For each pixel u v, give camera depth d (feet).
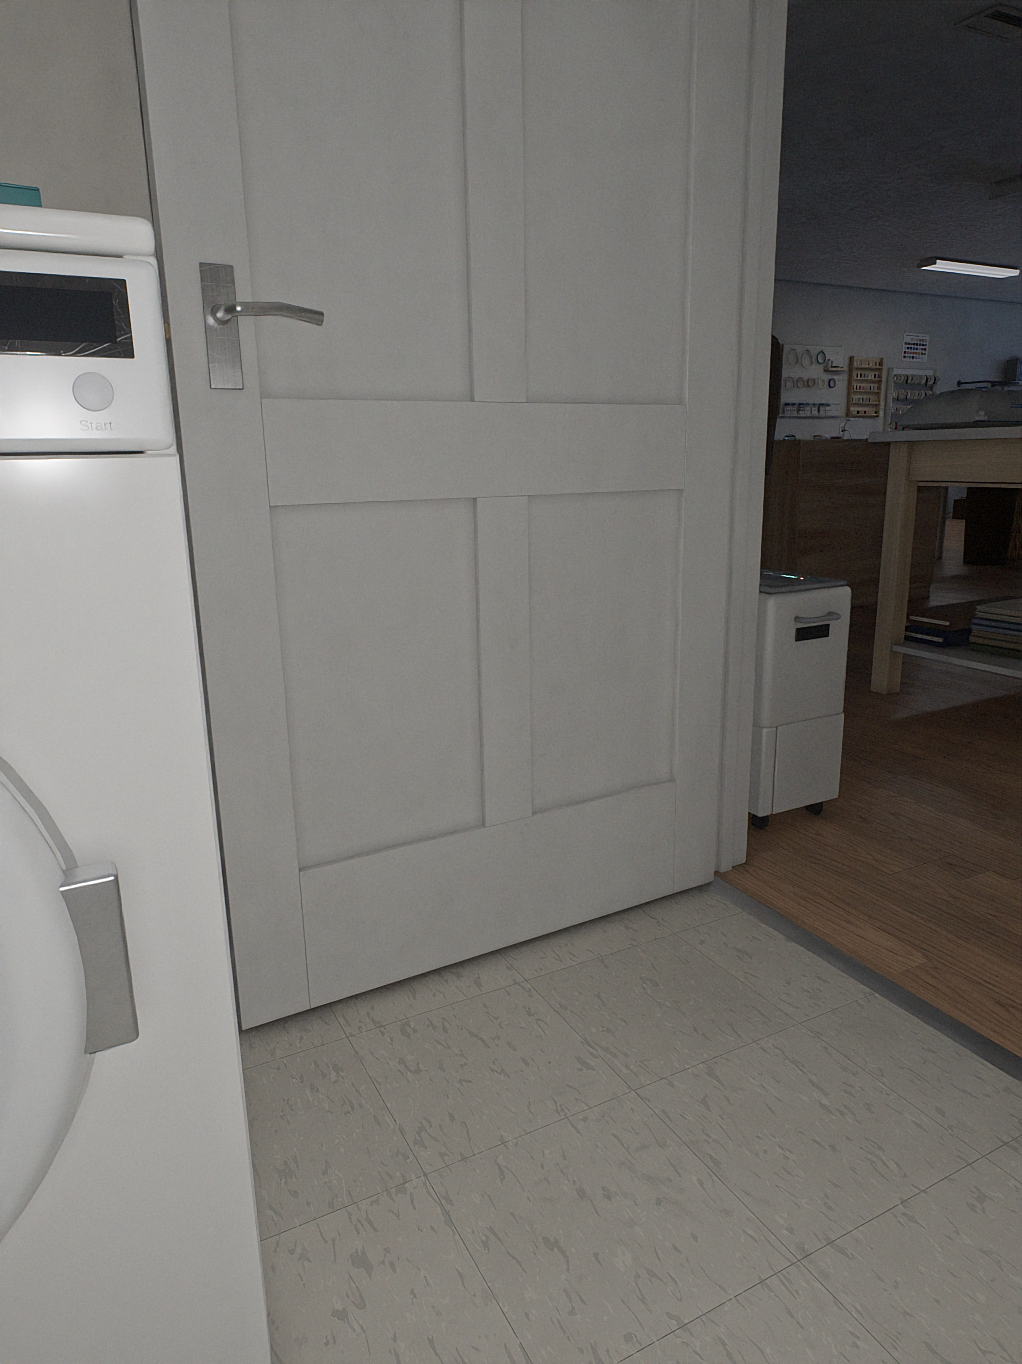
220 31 3.544
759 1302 3.012
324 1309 3.013
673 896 5.784
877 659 10.501
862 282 31.204
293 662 4.253
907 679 11.147
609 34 4.413
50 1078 1.827
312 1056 4.292
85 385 1.706
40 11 3.683
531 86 4.269
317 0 3.736
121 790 1.920
